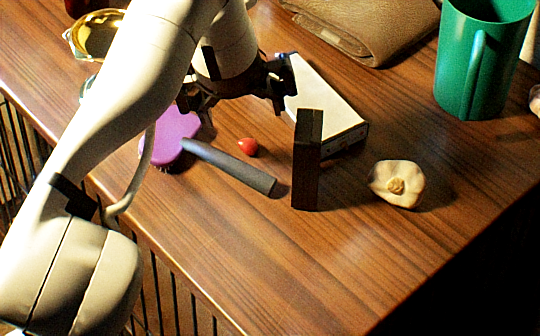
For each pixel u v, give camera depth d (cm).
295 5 137.1
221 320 101.8
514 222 151.6
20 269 65.9
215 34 90.4
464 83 118.0
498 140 119.5
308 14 135.9
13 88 128.7
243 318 100.2
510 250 155.6
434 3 143.3
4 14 141.4
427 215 110.4
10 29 138.6
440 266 105.0
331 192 113.4
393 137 120.2
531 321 155.0
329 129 117.7
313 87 123.7
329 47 134.1
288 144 119.6
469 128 121.2
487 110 120.9
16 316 66.5
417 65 130.8
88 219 73.8
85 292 66.1
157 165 114.2
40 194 69.2
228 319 100.4
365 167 116.4
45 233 67.5
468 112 114.4
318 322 99.7
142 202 112.8
